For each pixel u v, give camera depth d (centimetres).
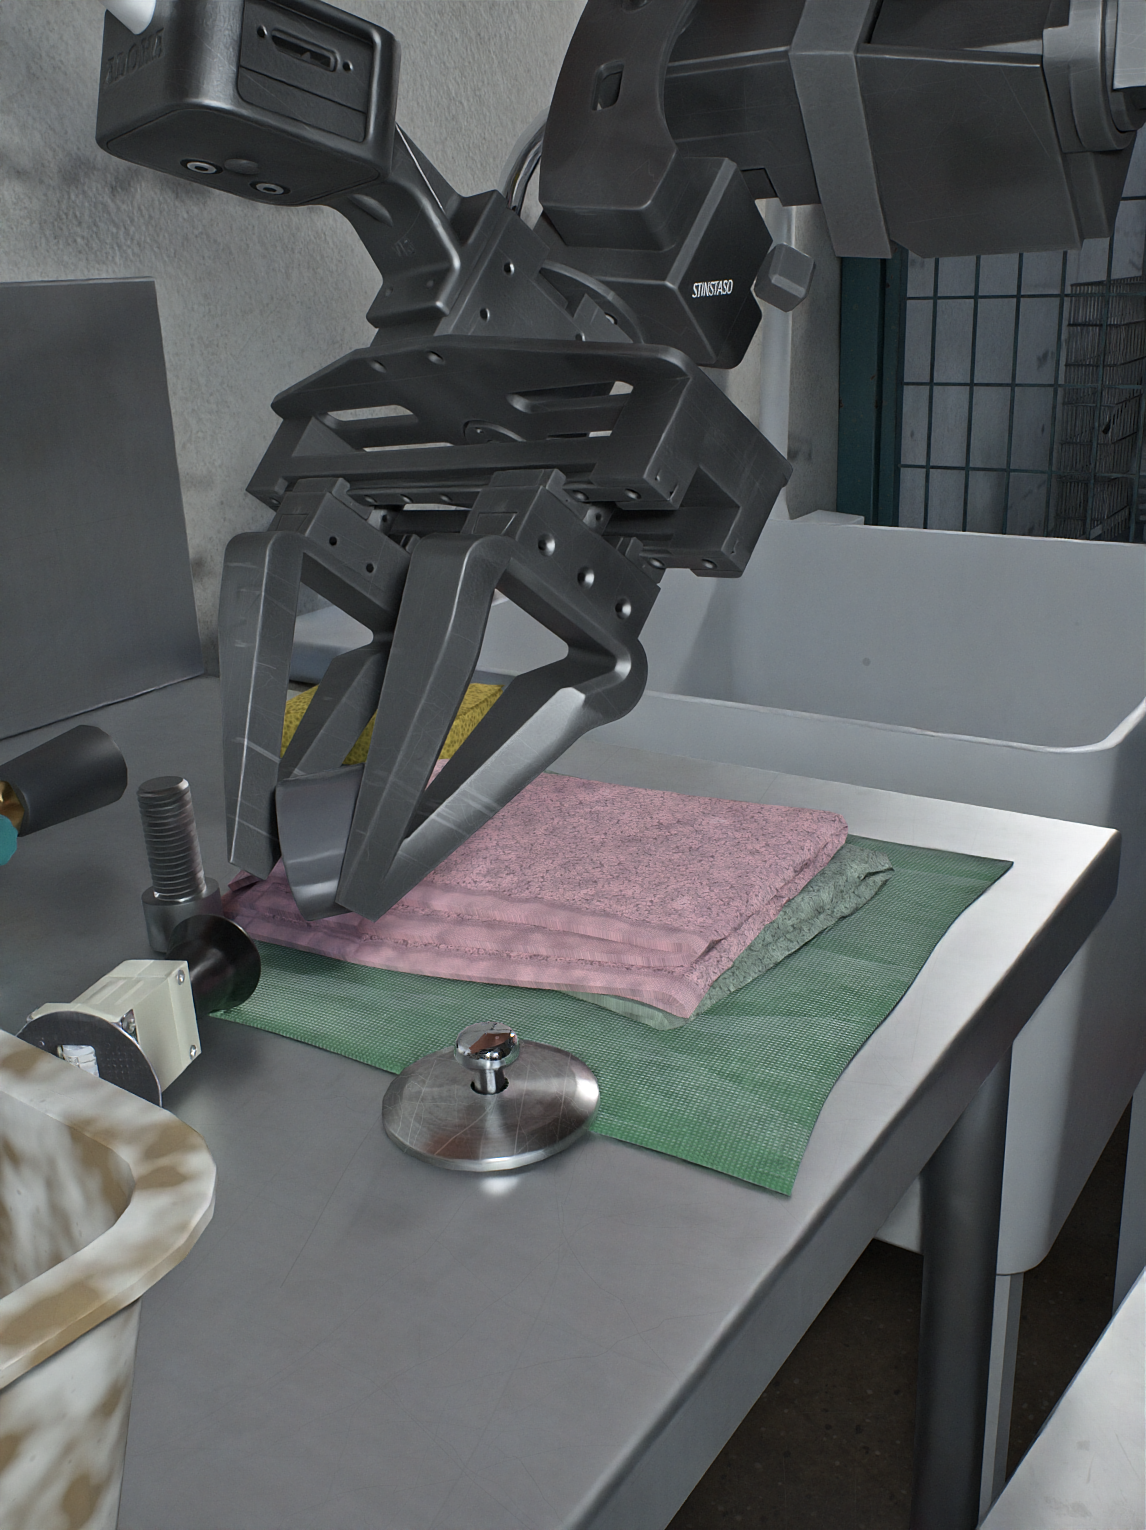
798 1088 45.9
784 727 80.6
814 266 35.7
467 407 32.3
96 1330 26.1
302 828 30.1
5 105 82.9
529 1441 32.8
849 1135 43.6
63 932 59.3
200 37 25.6
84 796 64.9
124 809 72.7
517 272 31.4
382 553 35.3
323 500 34.1
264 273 101.1
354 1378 34.9
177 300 95.2
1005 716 130.1
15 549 83.1
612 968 50.1
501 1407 33.8
